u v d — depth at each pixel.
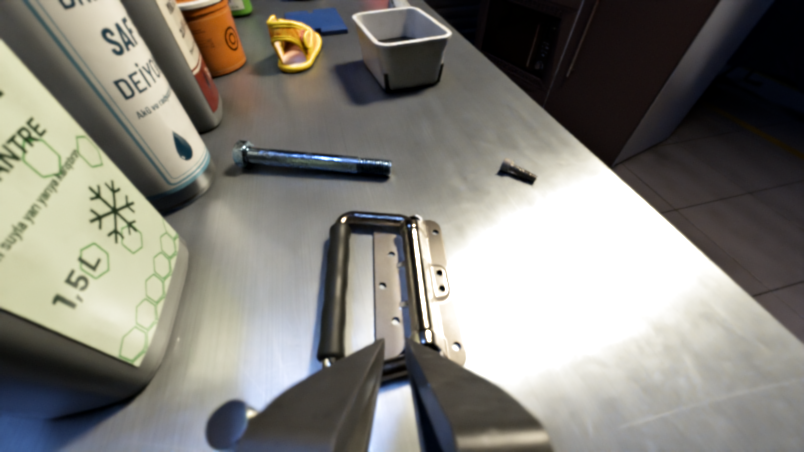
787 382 0.166
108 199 0.154
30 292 0.112
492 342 0.182
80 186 0.139
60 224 0.126
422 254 0.208
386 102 0.371
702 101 2.124
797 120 1.955
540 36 1.676
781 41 1.842
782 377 0.167
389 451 0.148
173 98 0.229
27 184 0.116
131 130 0.203
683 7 1.135
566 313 0.193
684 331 0.185
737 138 1.835
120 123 0.197
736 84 2.282
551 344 0.181
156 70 0.213
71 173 0.136
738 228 1.383
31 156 0.120
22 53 0.157
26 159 0.117
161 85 0.216
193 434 0.154
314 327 0.189
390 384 0.168
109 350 0.142
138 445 0.151
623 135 1.489
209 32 0.384
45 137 0.127
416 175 0.282
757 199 1.501
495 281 0.209
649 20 1.235
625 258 0.219
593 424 0.154
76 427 0.156
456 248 0.227
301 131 0.332
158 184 0.233
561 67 1.627
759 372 0.169
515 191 0.266
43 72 0.165
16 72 0.121
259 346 0.182
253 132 0.332
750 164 1.675
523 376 0.169
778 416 0.156
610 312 0.193
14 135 0.115
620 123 1.480
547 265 0.216
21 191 0.113
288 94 0.387
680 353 0.176
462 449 0.059
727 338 0.182
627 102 1.418
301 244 0.231
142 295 0.164
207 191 0.271
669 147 1.785
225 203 0.261
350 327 0.189
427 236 0.231
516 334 0.185
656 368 0.171
